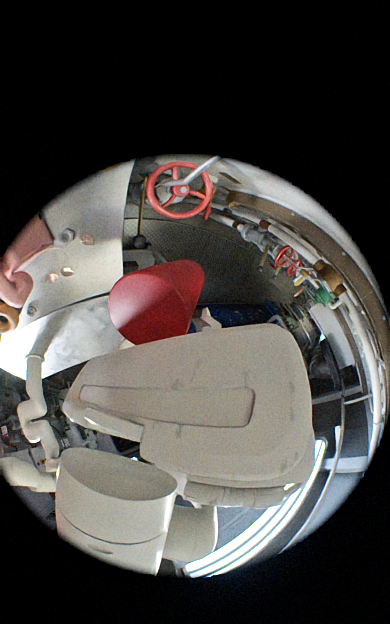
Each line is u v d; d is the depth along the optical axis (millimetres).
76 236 91
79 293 209
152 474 61
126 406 62
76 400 84
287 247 247
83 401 79
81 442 1505
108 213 85
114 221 107
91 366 110
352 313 112
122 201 73
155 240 693
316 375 1293
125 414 56
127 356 87
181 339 72
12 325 97
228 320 2038
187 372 57
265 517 215
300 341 4710
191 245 852
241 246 965
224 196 201
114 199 63
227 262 1193
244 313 2356
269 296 2553
